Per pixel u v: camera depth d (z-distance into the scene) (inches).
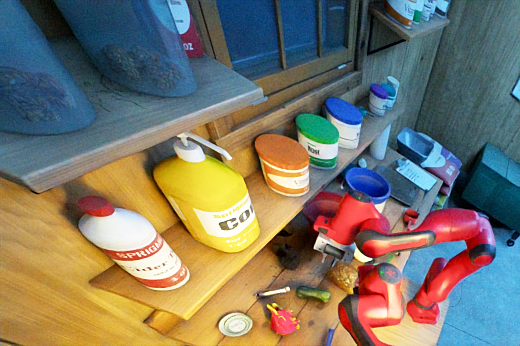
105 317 23.37
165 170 19.72
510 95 102.51
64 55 13.75
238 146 28.19
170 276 21.77
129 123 13.57
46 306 18.94
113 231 16.91
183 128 15.52
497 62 95.46
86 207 15.62
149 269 20.02
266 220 30.49
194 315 32.31
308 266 42.58
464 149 123.57
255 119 29.12
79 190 17.83
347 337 39.80
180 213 22.48
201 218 22.34
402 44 61.89
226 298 34.84
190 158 19.54
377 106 52.33
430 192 69.20
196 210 21.56
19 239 16.16
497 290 116.63
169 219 25.05
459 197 140.46
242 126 27.77
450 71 100.86
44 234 17.14
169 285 22.34
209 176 20.77
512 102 104.20
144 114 14.20
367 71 50.85
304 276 41.42
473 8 85.94
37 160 10.95
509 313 112.73
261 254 39.97
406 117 97.48
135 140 13.50
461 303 102.38
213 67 18.37
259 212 30.58
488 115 109.85
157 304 22.01
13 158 10.61
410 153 74.76
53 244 17.79
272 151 29.63
